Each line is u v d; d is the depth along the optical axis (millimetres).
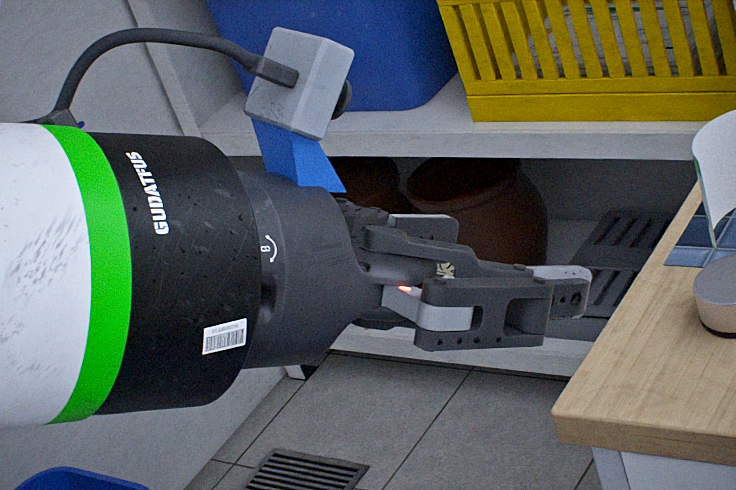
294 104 476
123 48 1987
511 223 1973
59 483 1848
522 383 2095
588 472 1867
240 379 2242
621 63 1603
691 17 1507
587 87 1649
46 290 394
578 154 1684
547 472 1896
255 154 2020
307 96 473
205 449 2179
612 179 2167
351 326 2172
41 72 1861
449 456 1999
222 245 436
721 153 648
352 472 2034
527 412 2028
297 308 472
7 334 389
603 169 2165
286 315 470
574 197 2235
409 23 1829
